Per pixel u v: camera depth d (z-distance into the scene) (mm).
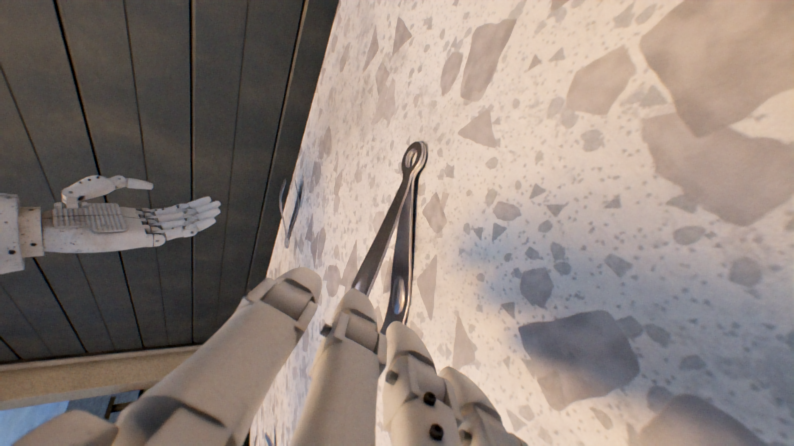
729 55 72
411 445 52
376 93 263
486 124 141
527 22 126
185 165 967
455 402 67
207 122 887
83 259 1130
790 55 64
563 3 112
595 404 90
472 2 159
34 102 736
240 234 1266
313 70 863
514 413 113
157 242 365
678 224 77
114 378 1618
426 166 182
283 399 471
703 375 71
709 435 69
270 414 557
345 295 98
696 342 72
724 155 71
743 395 65
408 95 211
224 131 921
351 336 69
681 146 78
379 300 219
